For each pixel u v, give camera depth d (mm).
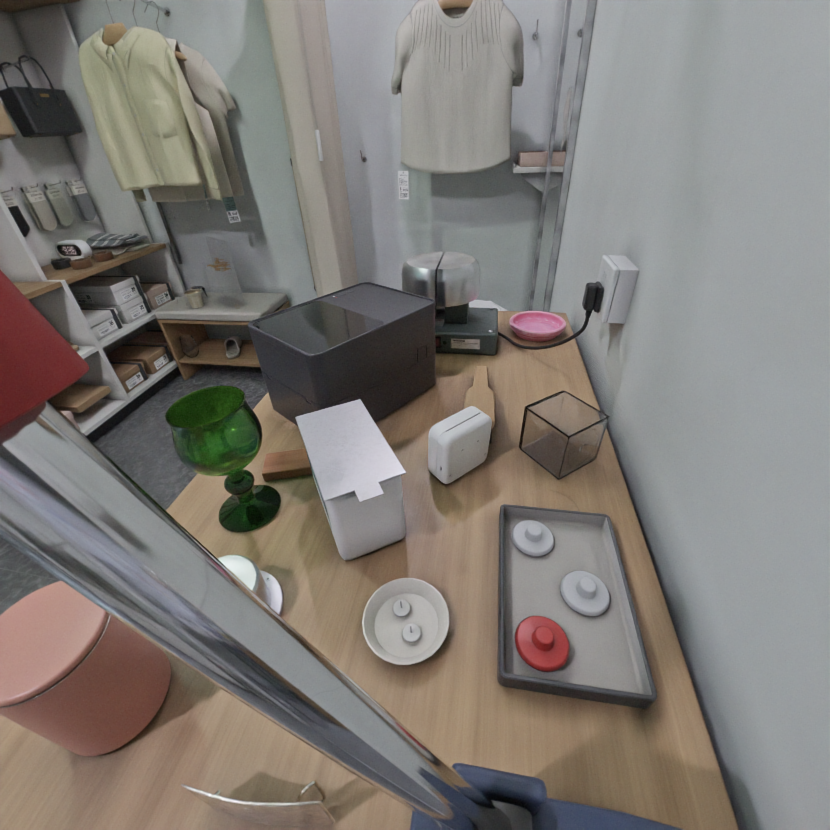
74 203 2043
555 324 904
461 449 499
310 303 670
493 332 796
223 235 2196
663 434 464
